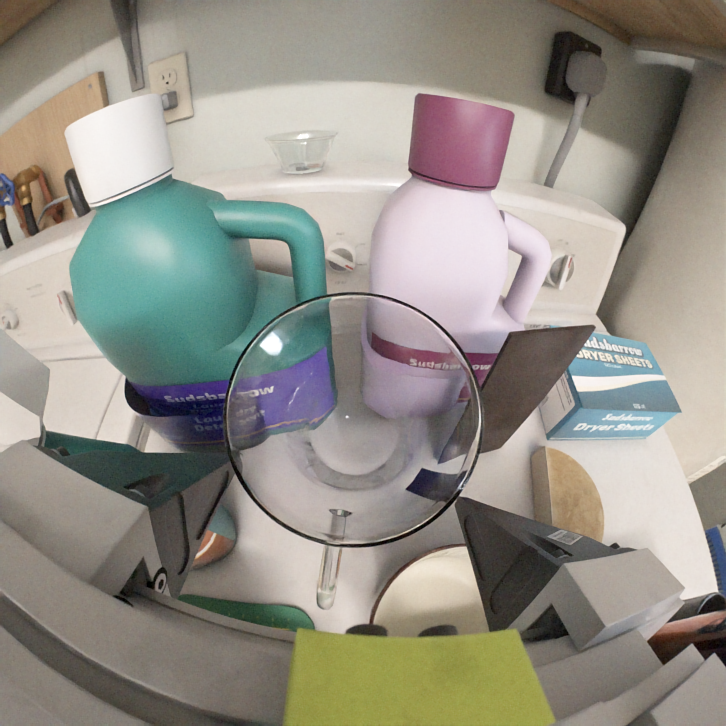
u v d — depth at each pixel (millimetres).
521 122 360
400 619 184
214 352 187
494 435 253
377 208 335
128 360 170
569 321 395
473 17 226
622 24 154
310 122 363
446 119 125
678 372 313
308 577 208
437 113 125
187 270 145
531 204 335
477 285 192
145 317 148
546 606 52
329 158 415
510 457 284
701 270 242
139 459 66
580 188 445
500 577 73
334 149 403
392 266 190
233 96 308
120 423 278
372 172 330
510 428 250
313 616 187
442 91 330
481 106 114
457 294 198
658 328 338
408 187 175
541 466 257
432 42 266
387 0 212
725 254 198
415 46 273
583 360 278
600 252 378
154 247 129
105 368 327
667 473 262
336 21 237
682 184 240
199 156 373
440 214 166
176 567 57
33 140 213
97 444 106
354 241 361
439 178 153
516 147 398
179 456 82
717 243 205
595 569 51
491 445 273
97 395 299
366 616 190
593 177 422
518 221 190
